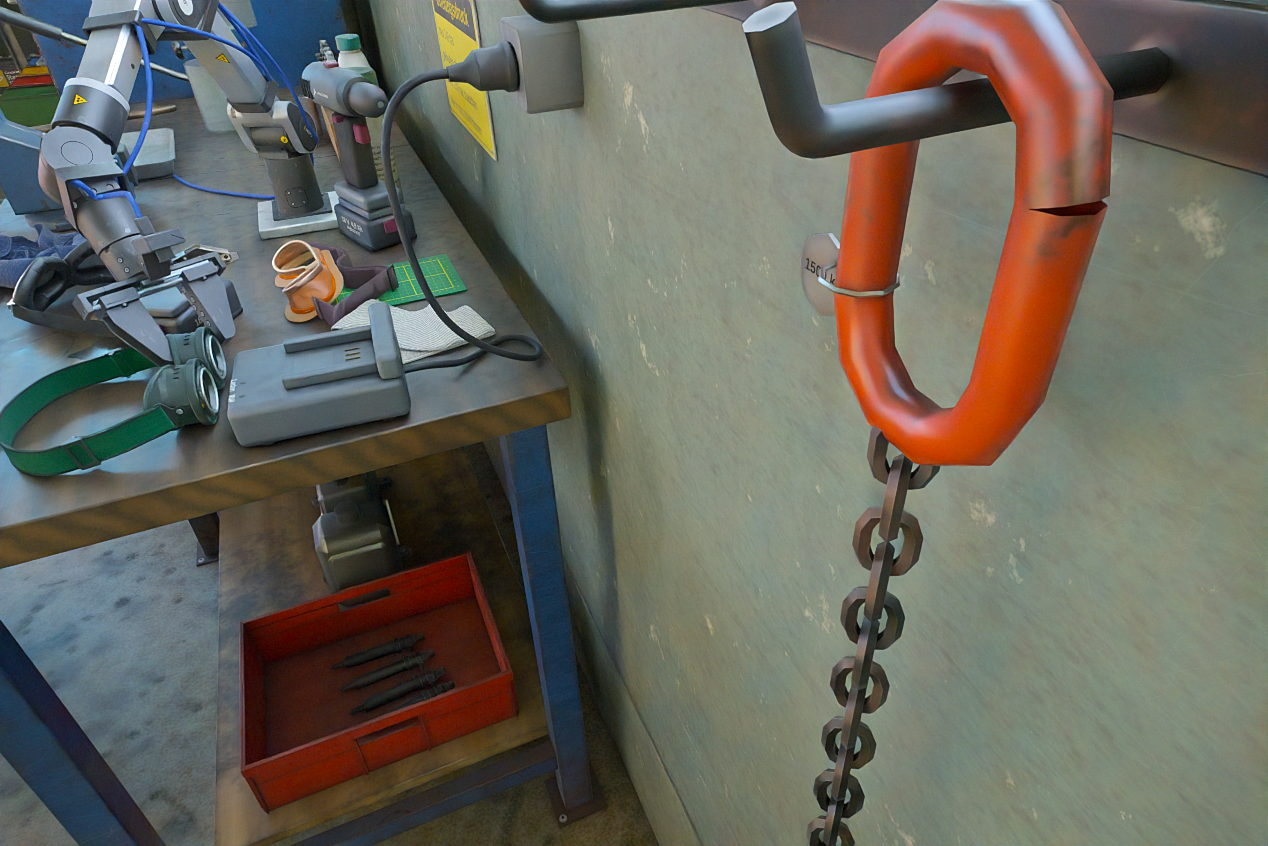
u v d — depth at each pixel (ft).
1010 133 1.033
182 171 5.086
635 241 2.385
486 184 4.230
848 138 0.708
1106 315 0.971
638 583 3.401
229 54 3.570
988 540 1.268
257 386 2.684
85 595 6.133
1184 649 0.994
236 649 4.901
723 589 2.447
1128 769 1.129
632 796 4.673
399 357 2.669
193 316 3.197
